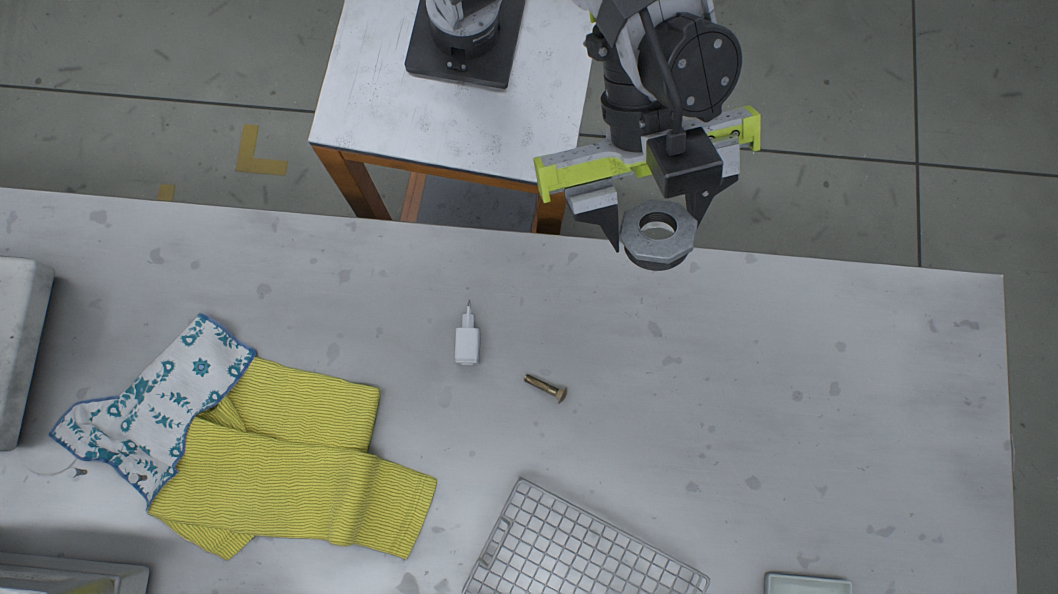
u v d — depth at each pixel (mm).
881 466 947
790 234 1947
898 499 939
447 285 992
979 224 1955
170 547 922
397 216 1951
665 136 549
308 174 1973
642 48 527
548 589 915
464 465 944
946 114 2019
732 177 647
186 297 987
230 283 991
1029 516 1804
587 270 997
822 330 982
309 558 920
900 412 961
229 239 1003
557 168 623
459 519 931
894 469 946
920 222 1956
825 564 922
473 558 921
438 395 962
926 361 975
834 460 948
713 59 515
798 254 1936
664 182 529
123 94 2017
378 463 933
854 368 972
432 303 987
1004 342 980
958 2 2089
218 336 958
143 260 997
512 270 997
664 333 980
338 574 917
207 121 2003
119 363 968
